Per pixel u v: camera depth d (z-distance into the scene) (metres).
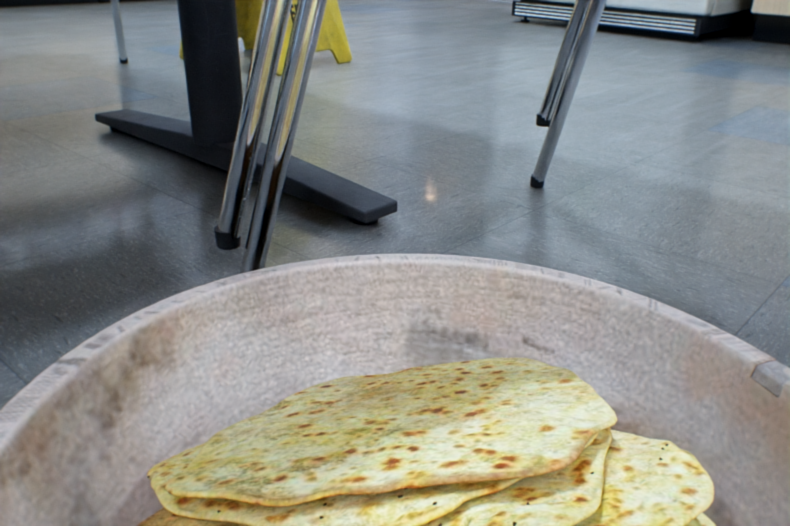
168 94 1.469
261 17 0.471
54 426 0.332
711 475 0.376
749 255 0.796
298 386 0.449
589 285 0.453
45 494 0.314
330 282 0.472
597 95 1.587
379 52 2.064
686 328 0.410
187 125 1.080
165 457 0.380
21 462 0.307
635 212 0.912
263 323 0.451
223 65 0.944
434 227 0.846
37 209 0.862
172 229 0.817
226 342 0.435
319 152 1.118
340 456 0.299
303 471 0.287
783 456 0.350
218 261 0.743
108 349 0.373
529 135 1.250
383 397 0.388
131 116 1.163
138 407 0.381
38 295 0.664
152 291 0.678
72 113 1.300
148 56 1.886
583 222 0.874
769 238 0.844
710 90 1.678
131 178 0.977
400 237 0.815
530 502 0.252
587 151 1.167
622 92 1.626
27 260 0.732
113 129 1.197
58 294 0.667
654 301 0.435
